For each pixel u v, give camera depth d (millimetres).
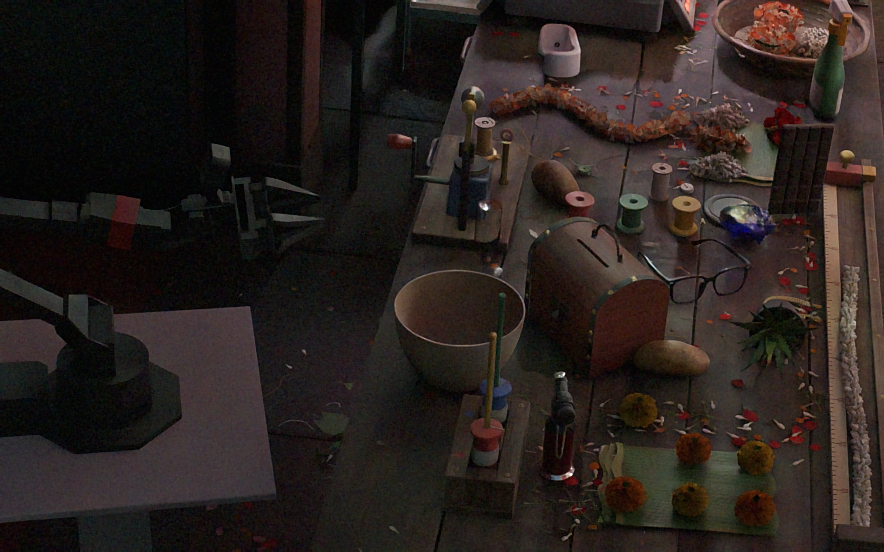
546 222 2983
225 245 4018
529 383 2617
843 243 3032
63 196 4070
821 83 3383
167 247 2391
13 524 3190
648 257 2938
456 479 2334
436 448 2466
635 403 2549
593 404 2597
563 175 3013
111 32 3867
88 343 2400
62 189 4062
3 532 3169
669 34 3622
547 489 2429
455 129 3193
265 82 3930
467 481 2335
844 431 2605
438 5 4820
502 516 2365
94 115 3968
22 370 2471
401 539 2306
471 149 2815
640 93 3399
